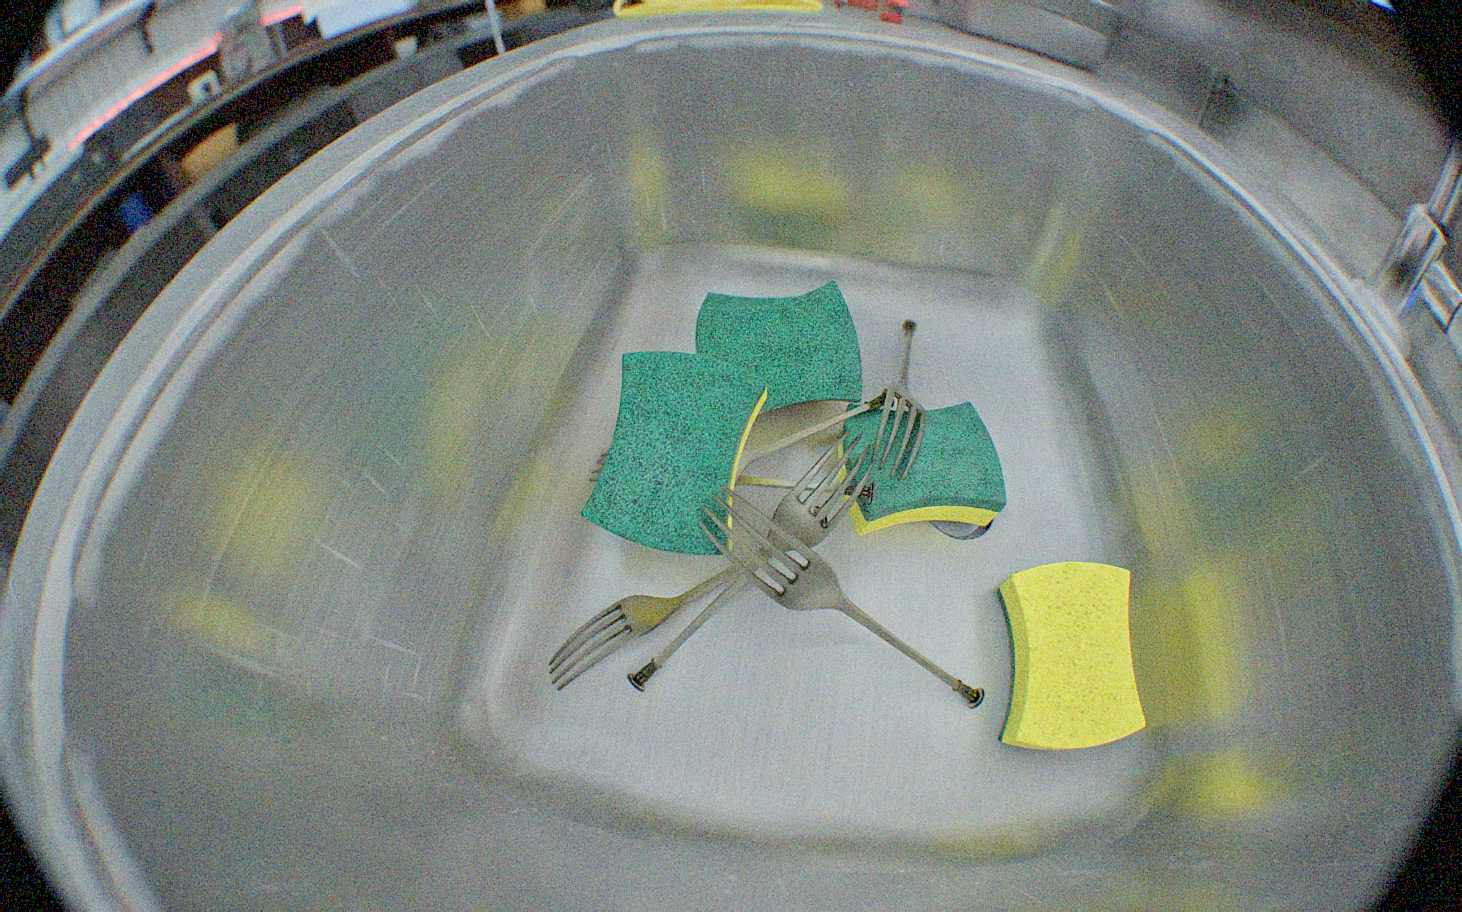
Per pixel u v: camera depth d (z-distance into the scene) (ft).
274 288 0.291
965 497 0.696
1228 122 0.468
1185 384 0.534
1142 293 0.646
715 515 0.619
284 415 0.325
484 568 0.658
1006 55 0.632
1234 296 0.405
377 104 2.666
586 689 0.634
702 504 0.637
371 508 0.450
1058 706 0.478
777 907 0.308
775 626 0.684
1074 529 0.723
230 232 0.260
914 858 0.406
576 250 0.875
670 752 0.577
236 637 0.252
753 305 0.988
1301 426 0.283
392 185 0.407
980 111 0.714
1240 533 0.384
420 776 0.396
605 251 1.004
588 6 5.258
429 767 0.428
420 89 3.073
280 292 0.298
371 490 0.449
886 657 0.642
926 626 0.664
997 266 0.995
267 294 0.284
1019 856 0.371
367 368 0.429
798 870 0.398
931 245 1.004
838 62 0.713
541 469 0.793
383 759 0.368
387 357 0.458
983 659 0.621
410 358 0.496
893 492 0.709
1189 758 0.348
